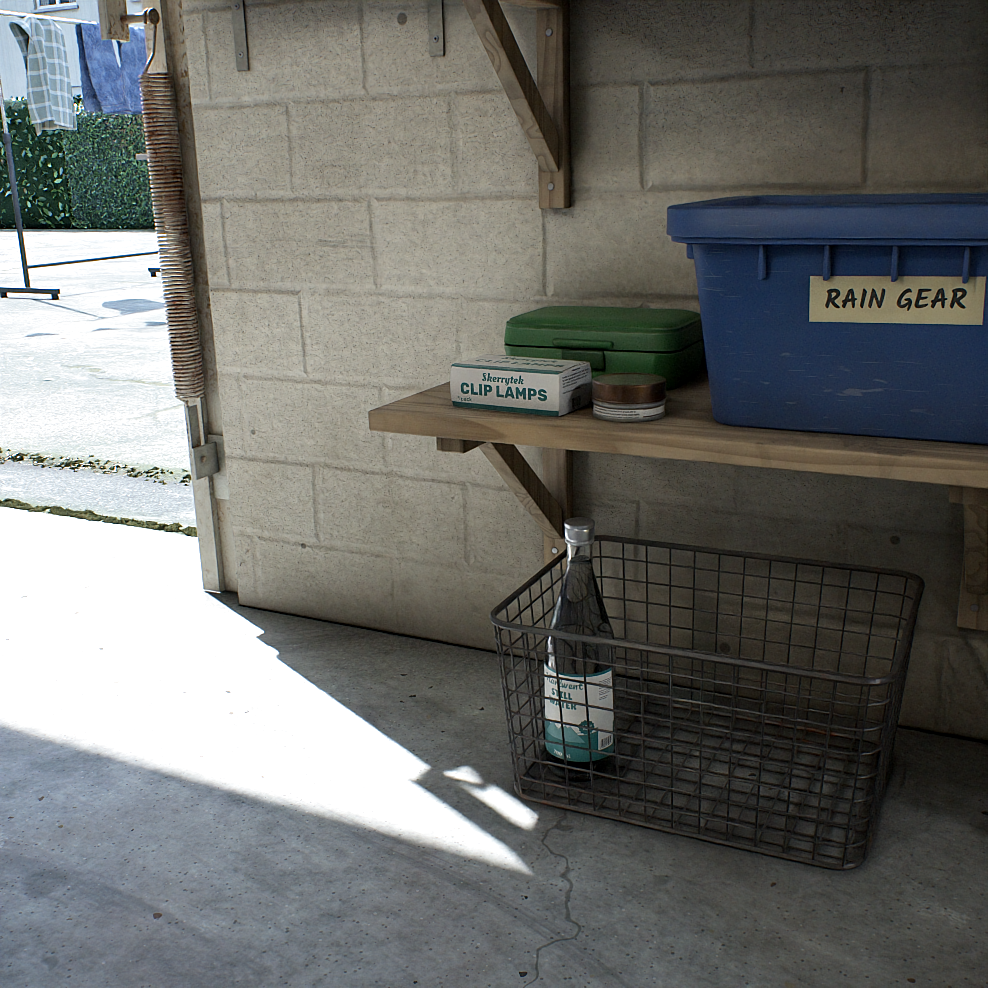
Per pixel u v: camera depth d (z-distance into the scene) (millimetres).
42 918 1057
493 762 1311
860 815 1181
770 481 1356
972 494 976
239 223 1603
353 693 1491
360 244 1524
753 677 1434
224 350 1676
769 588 1343
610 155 1338
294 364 1625
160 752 1353
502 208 1418
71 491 2484
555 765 1193
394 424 1167
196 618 1754
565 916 1041
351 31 1446
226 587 1863
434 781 1274
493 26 1167
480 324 1474
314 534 1692
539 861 1123
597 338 1240
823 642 1380
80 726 1422
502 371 1141
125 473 2637
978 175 1171
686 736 1358
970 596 1265
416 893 1079
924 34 1159
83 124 13448
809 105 1226
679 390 1238
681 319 1246
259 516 1731
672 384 1234
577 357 1251
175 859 1142
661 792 1240
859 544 1328
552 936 1014
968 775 1257
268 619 1743
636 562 1465
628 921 1032
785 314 1003
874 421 1005
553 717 1241
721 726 1380
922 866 1100
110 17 1578
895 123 1192
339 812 1218
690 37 1262
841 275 970
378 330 1547
